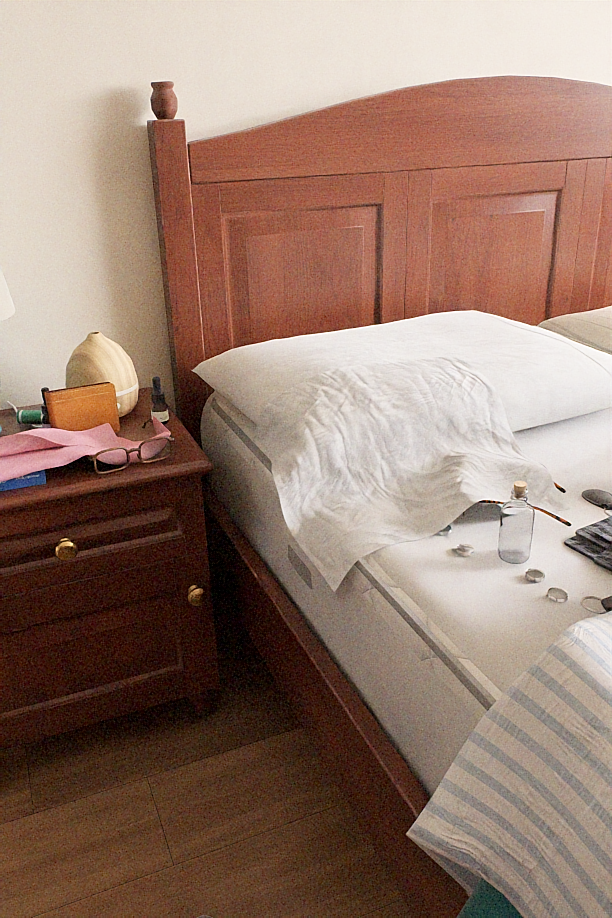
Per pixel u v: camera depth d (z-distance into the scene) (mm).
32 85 1315
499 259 1740
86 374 1355
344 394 1181
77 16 1303
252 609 1330
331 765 1081
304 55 1467
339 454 1108
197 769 1371
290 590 1233
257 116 1476
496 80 1570
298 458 1087
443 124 1562
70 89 1339
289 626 1149
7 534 1162
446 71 1586
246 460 1350
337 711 1014
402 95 1507
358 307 1649
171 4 1350
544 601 877
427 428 1168
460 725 783
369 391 1183
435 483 1110
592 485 1136
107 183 1418
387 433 1139
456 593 886
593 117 1689
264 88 1462
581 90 1653
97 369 1355
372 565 965
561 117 1659
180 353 1528
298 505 1090
